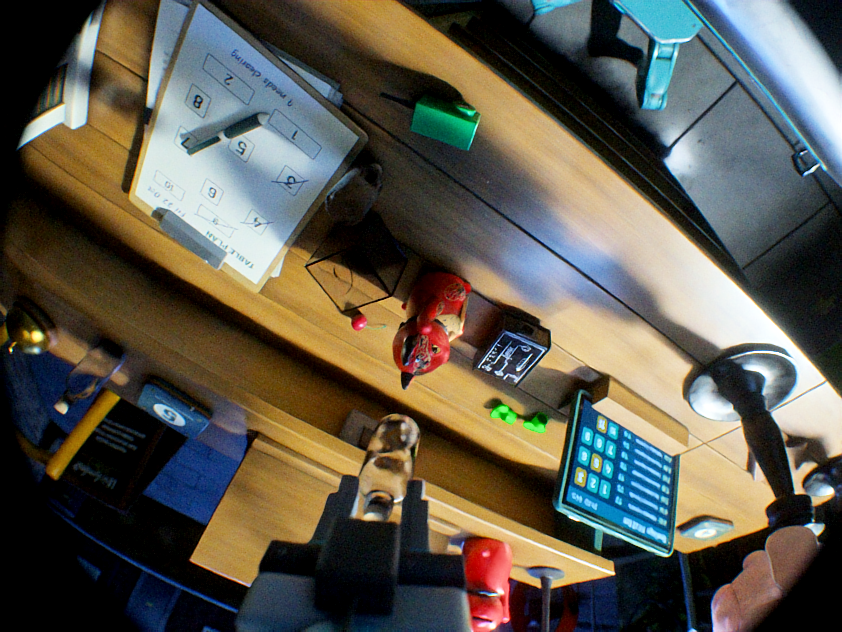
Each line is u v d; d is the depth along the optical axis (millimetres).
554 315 530
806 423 579
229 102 404
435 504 565
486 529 594
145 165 472
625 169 665
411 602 152
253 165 448
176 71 388
